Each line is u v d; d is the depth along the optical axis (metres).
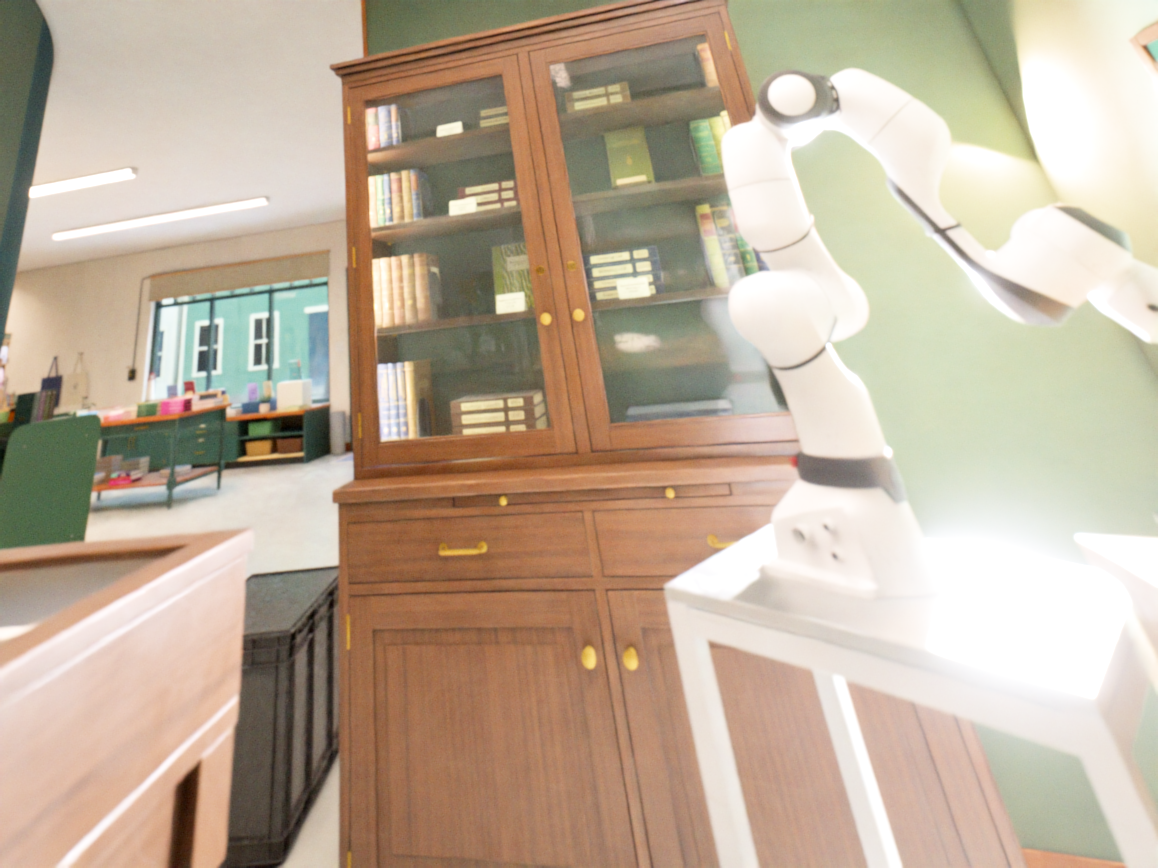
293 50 4.156
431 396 2.130
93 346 10.063
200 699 0.776
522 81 2.191
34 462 3.176
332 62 4.390
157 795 0.708
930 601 0.873
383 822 1.535
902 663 0.779
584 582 1.571
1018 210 1.973
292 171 6.874
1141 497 1.707
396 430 1.908
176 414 6.596
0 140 2.912
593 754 1.466
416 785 1.536
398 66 2.341
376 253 2.297
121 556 0.883
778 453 1.635
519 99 2.171
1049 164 1.957
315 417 8.347
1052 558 1.707
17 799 0.586
